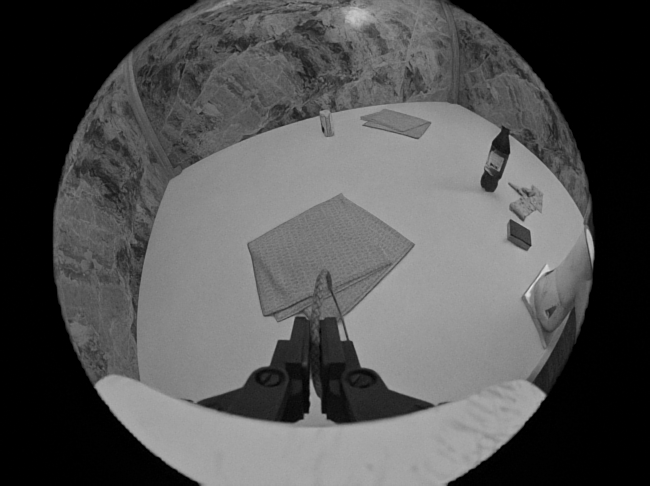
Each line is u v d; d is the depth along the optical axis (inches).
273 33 20.69
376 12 19.49
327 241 17.19
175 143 29.09
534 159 22.79
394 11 18.93
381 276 14.83
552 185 18.09
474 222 16.61
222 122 30.66
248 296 15.63
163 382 11.05
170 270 18.44
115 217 15.61
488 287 12.73
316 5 17.17
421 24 21.45
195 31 13.90
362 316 13.57
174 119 25.65
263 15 16.77
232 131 32.82
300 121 36.03
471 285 13.22
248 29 18.42
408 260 15.54
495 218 16.44
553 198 16.46
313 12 18.57
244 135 34.42
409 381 10.29
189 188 27.98
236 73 24.65
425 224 17.34
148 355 12.58
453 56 28.33
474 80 29.04
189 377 11.60
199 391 10.91
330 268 15.49
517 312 10.70
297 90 31.19
